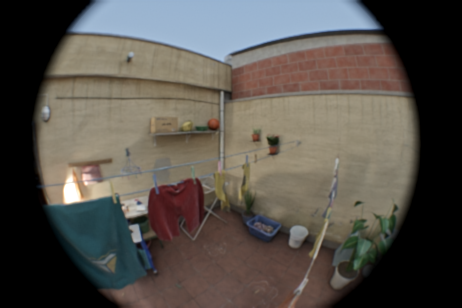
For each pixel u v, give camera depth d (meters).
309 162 1.797
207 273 1.327
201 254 1.682
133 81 1.681
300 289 0.226
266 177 2.360
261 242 1.932
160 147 2.138
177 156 2.375
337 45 1.323
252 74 2.557
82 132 1.224
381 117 0.983
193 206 0.649
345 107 1.345
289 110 1.963
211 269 1.402
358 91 1.161
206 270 1.378
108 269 0.308
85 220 0.290
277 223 2.116
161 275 1.173
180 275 1.239
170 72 1.980
